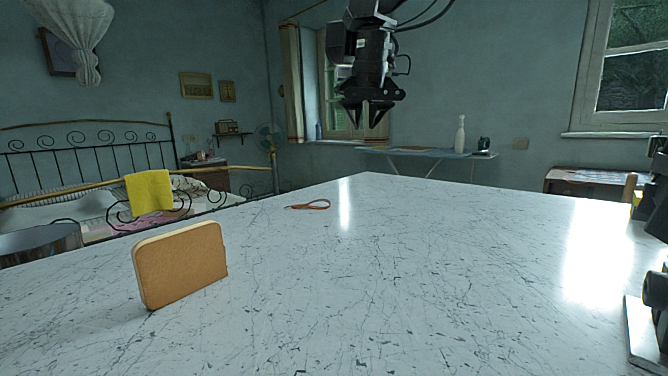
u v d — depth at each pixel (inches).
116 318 14.48
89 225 64.12
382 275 17.24
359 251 20.50
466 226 24.09
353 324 13.24
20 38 85.28
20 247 31.13
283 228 25.66
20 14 84.67
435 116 90.55
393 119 101.71
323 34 130.84
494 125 79.10
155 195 48.55
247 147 146.82
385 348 11.78
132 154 110.11
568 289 15.04
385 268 18.02
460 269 17.48
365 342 12.14
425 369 10.71
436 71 87.52
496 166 80.80
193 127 125.64
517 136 75.72
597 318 12.87
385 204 31.28
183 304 15.36
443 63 85.57
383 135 100.39
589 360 10.76
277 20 136.47
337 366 11.03
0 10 81.81
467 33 79.35
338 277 17.25
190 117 124.15
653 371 10.09
